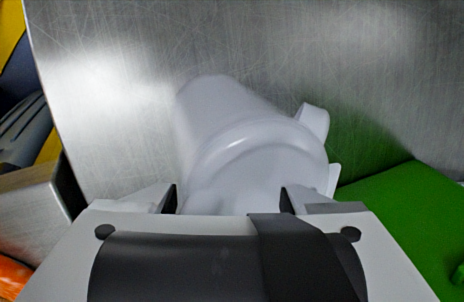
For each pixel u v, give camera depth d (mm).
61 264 59
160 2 182
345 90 256
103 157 219
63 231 224
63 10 162
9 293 204
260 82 230
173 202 130
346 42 235
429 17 247
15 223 205
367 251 68
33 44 165
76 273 57
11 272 205
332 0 214
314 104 253
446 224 221
